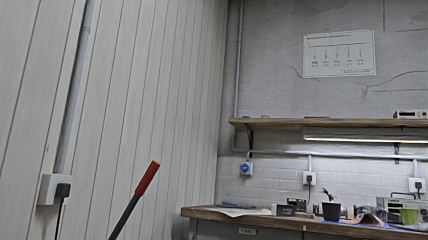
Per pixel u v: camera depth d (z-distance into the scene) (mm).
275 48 2427
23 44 815
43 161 873
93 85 1068
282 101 2306
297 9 2447
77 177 996
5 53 768
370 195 1973
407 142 1978
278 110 2299
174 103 1668
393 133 1864
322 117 1997
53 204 866
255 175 2238
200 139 2033
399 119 1789
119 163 1206
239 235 1497
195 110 1952
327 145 2129
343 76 2206
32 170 840
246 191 2231
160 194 1518
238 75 2450
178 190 1713
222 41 2503
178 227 1712
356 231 1307
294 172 2156
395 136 1864
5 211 767
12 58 786
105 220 1127
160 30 1521
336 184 2052
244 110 2385
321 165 2110
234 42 2558
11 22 783
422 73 2047
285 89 2321
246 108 2384
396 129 1864
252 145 2290
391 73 2108
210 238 1538
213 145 2284
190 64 1877
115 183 1182
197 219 1582
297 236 1413
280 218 1417
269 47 2446
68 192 887
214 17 2312
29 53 832
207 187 2159
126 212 924
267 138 2275
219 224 1540
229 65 2521
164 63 1560
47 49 887
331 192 2050
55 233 858
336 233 1329
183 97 1779
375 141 2039
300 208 1837
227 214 1459
